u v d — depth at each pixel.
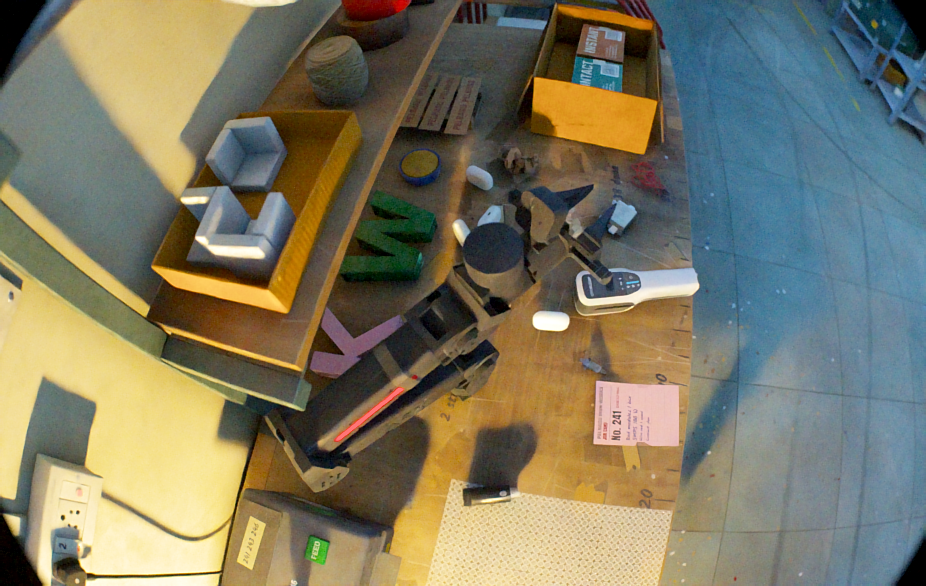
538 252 0.524
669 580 1.197
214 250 0.390
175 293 0.446
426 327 0.523
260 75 0.588
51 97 0.257
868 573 1.024
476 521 0.650
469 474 0.685
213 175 0.480
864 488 1.201
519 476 0.678
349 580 0.483
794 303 1.590
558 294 0.810
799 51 2.428
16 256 0.226
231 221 0.433
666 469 0.659
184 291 0.446
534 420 0.716
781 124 2.054
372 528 0.560
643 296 0.742
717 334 1.567
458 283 0.513
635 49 1.086
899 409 1.309
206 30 0.444
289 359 0.404
